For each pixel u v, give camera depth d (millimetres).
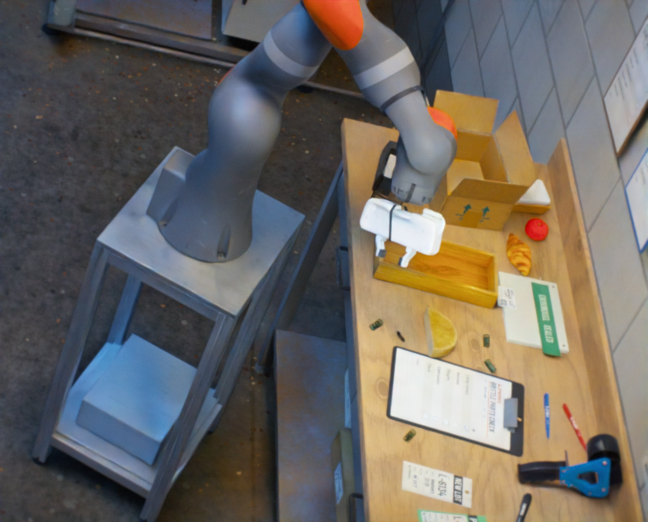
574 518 3708
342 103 6135
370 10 6625
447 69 5780
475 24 5570
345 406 4780
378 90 3654
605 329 4052
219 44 6010
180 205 4035
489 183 4174
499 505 3667
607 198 4205
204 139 5749
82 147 5527
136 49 5987
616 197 4147
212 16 6270
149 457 4463
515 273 4246
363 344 3895
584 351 4102
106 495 4551
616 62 4318
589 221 4283
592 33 4522
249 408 4941
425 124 3633
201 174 3951
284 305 4860
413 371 3877
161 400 4521
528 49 5007
